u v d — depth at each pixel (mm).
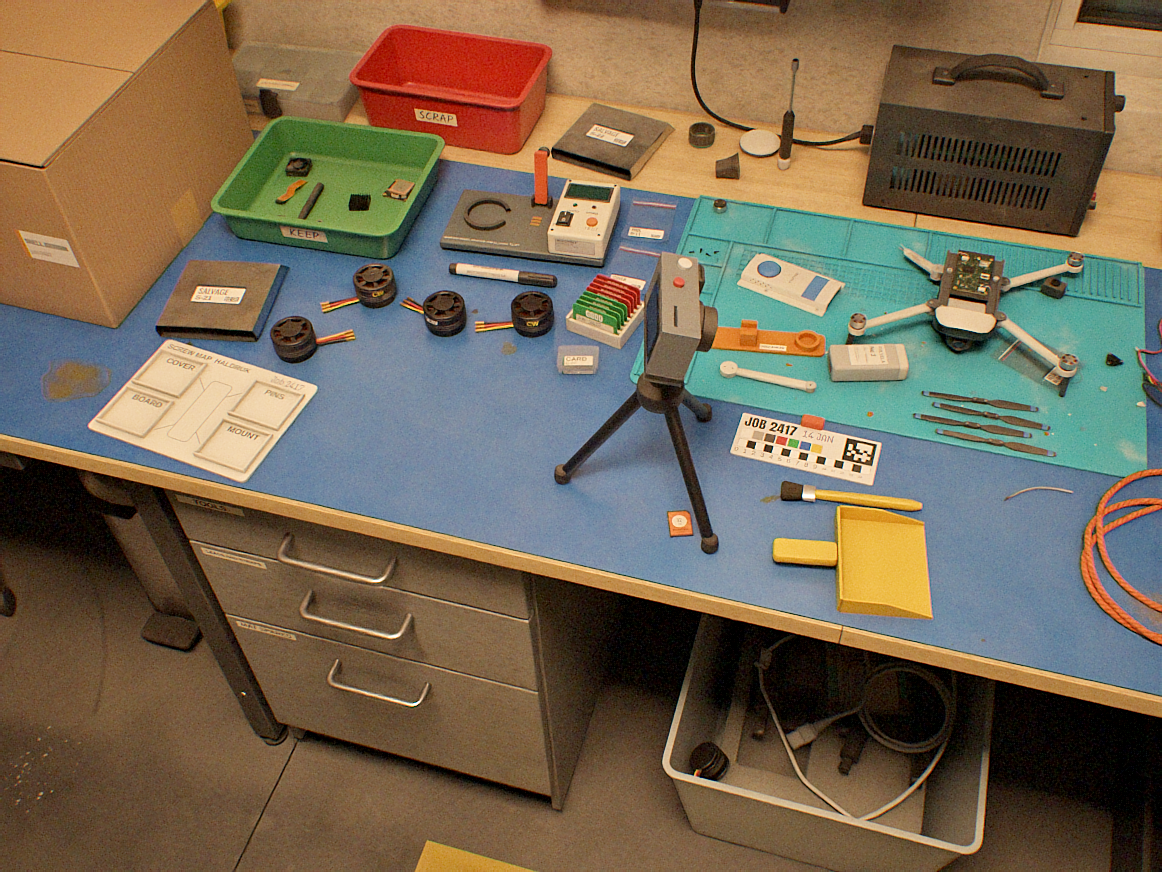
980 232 1470
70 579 2103
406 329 1390
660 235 1482
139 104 1358
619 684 1926
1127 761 1723
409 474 1244
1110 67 1524
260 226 1474
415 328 1390
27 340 1401
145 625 1982
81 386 1348
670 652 1961
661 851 1742
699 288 1059
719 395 1298
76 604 2068
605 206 1448
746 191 1541
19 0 1455
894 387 1296
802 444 1249
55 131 1266
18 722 1920
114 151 1334
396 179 1573
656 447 1256
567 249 1432
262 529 1345
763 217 1497
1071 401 1274
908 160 1438
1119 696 1055
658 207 1522
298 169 1588
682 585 1140
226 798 1821
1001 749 1828
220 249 1499
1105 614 1102
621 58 1636
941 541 1163
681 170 1575
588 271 1446
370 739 1714
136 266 1418
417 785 1824
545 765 1602
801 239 1466
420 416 1298
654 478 1229
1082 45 1513
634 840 1755
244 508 1322
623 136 1595
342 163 1603
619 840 1755
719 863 1727
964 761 1620
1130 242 1447
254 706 1776
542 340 1369
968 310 1296
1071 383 1291
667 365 1024
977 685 1665
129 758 1871
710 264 1437
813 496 1194
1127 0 1651
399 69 1706
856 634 1103
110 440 1291
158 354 1366
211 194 1535
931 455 1235
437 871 1732
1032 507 1186
